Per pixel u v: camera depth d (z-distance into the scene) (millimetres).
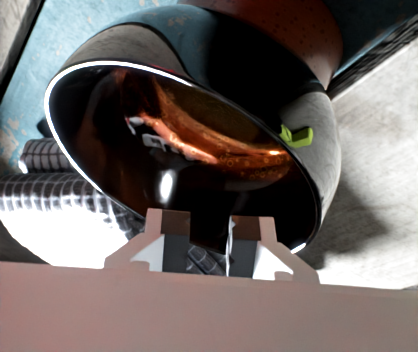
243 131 379
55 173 516
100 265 534
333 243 512
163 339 195
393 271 507
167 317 202
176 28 291
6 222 550
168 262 257
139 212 387
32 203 513
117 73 367
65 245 531
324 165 299
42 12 443
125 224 454
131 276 216
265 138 375
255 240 252
